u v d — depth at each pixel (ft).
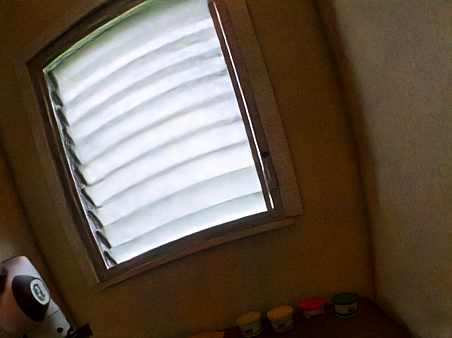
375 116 1.109
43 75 0.943
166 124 1.493
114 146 1.539
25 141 1.261
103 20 0.776
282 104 1.414
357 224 1.981
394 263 1.694
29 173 1.464
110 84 1.269
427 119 0.720
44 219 1.776
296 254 2.149
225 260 2.174
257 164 1.739
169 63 1.267
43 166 1.438
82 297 2.318
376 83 0.899
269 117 1.455
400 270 1.626
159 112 1.420
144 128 1.490
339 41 0.929
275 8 0.875
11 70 0.788
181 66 1.190
